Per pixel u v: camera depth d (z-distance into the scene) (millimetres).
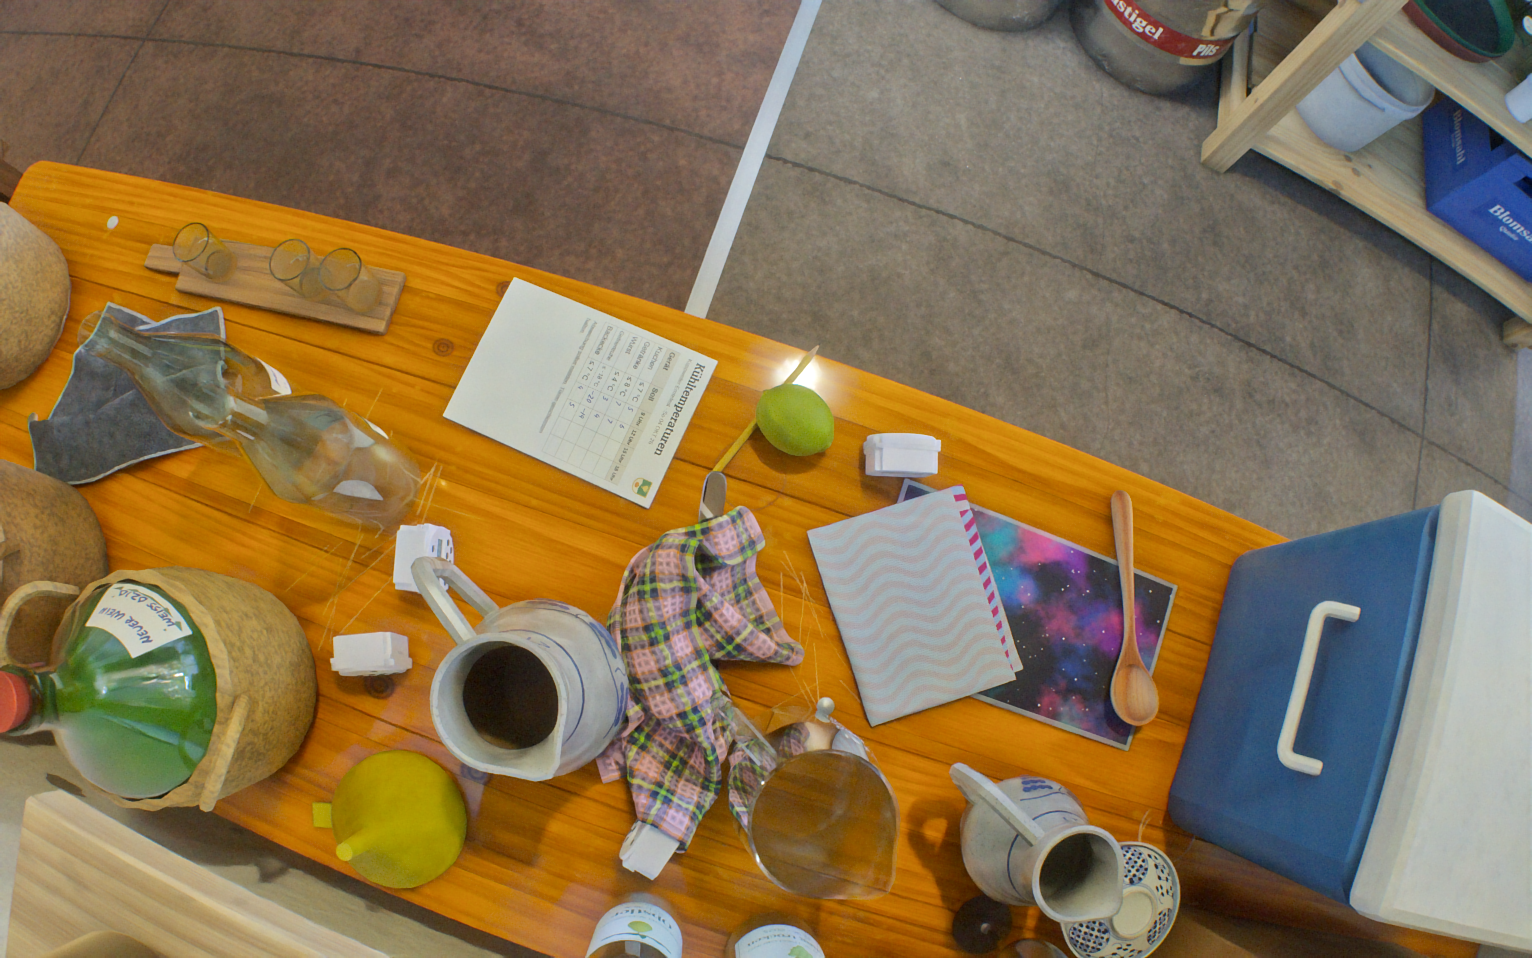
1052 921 742
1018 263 1585
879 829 613
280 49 1655
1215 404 1558
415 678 770
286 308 788
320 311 787
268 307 790
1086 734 753
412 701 768
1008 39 1630
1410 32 1044
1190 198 1595
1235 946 599
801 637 768
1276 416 1554
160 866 273
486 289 798
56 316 776
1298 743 571
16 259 692
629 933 631
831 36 1633
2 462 670
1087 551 767
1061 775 754
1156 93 1608
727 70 1628
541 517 780
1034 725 758
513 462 784
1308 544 640
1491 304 1571
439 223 1608
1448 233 1454
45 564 664
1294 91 1258
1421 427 1548
